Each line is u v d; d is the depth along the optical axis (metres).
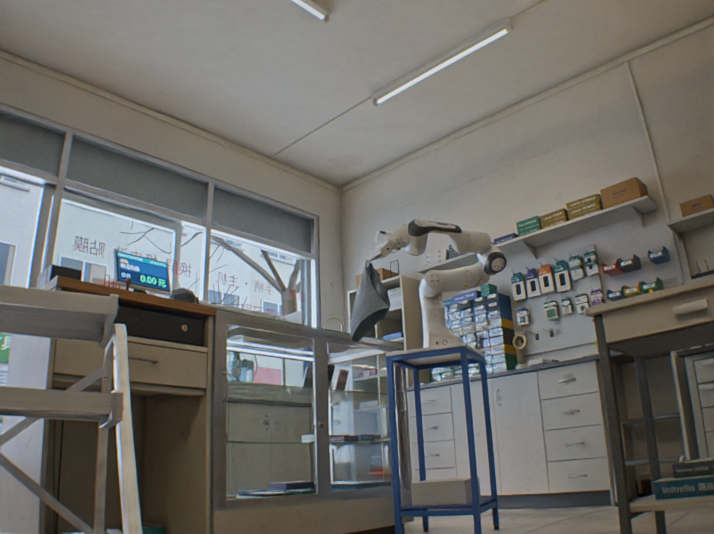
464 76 4.166
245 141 4.881
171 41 3.622
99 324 1.405
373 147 5.094
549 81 4.241
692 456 2.789
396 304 4.617
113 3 3.237
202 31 3.560
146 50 3.680
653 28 3.645
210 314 2.075
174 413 2.123
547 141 4.249
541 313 3.974
